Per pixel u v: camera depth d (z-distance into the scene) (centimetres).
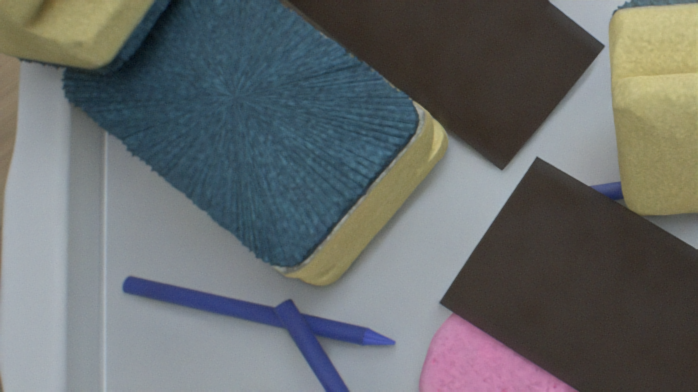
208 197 28.7
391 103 29.6
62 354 30.4
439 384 30.9
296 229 28.3
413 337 33.0
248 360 32.8
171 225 34.1
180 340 32.9
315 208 28.5
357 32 34.4
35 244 31.3
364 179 28.8
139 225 34.0
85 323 31.9
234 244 34.1
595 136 35.1
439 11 34.5
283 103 29.6
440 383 30.9
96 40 27.2
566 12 36.4
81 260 32.3
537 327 30.8
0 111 57.5
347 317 33.3
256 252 28.1
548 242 31.7
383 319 33.3
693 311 30.9
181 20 30.5
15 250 31.3
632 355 30.5
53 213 31.7
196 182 28.8
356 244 31.3
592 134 35.2
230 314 32.1
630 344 30.6
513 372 31.0
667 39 27.1
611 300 31.0
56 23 26.7
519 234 31.8
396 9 34.5
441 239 34.1
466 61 34.5
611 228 31.8
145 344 32.7
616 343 30.6
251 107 29.5
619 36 27.2
